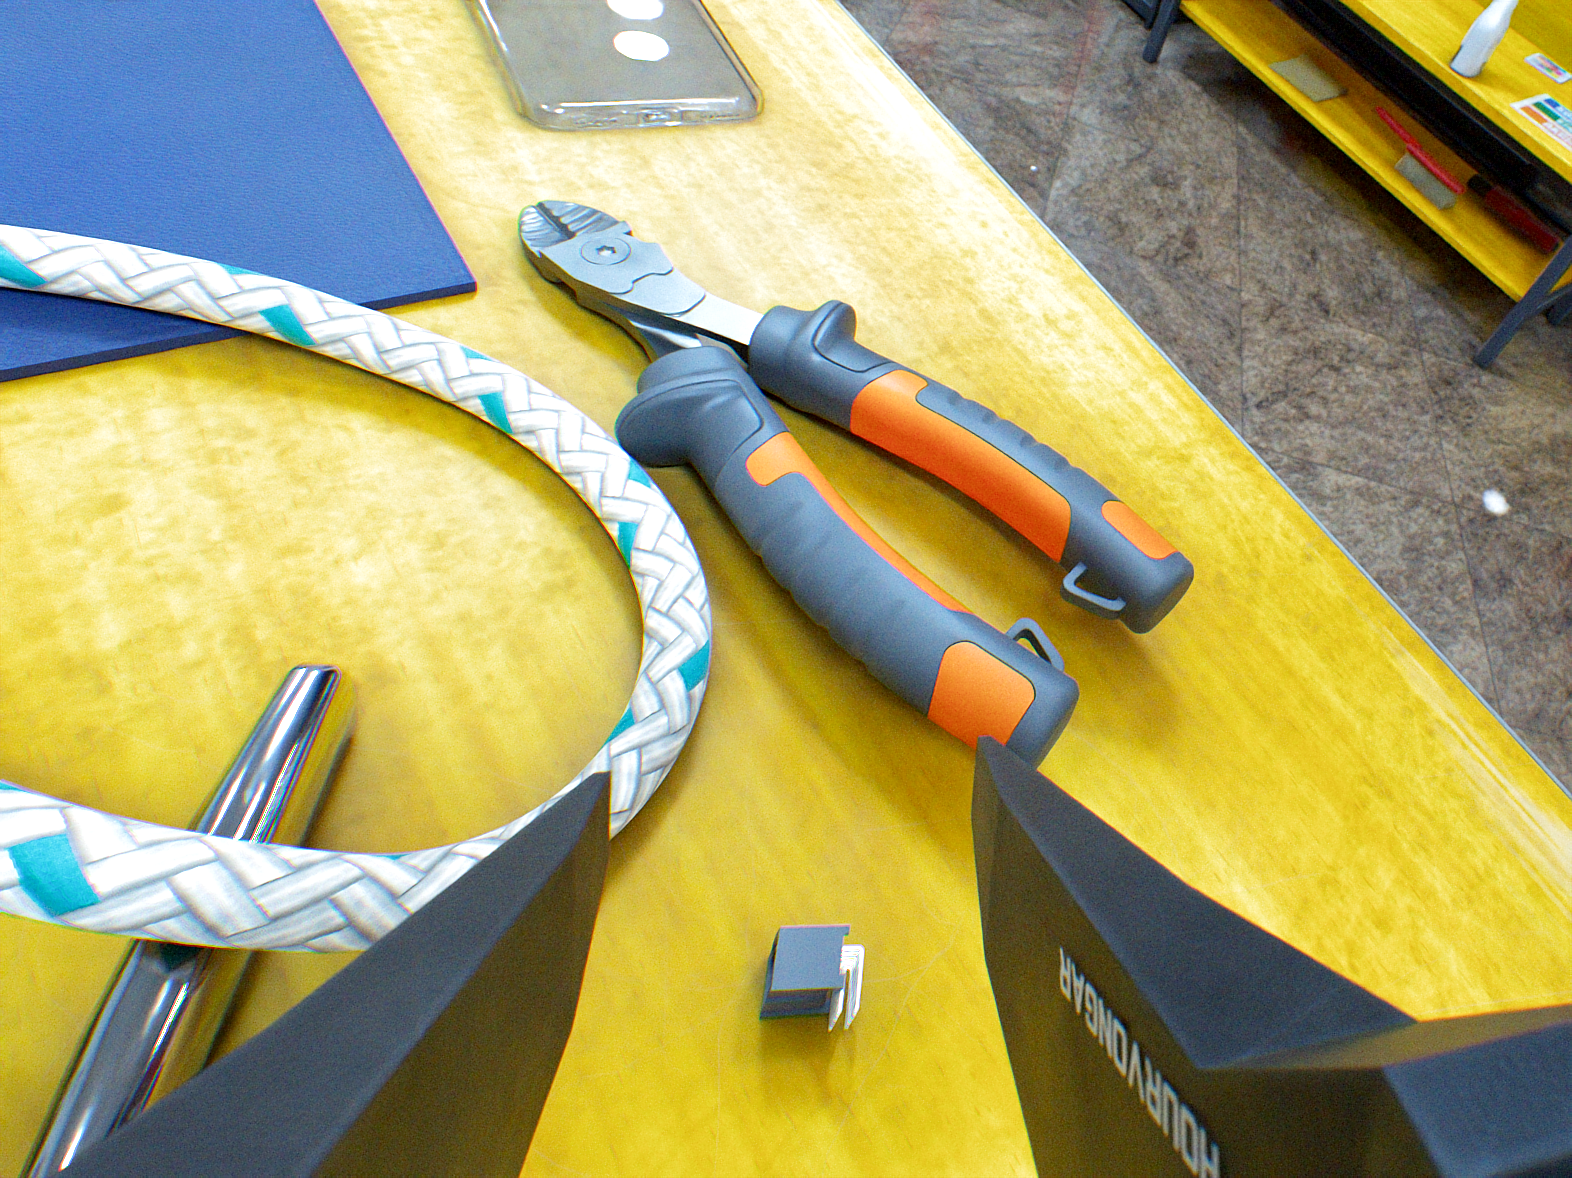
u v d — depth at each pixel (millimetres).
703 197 292
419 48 291
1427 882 226
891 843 190
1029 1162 164
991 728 187
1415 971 211
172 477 187
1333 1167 51
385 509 198
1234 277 1969
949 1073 168
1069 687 193
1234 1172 60
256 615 177
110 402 192
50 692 159
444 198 256
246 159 238
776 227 295
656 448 218
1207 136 2335
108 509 180
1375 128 2314
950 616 197
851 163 329
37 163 217
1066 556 229
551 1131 146
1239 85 2597
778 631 210
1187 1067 65
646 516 204
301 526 190
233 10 269
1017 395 284
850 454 248
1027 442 239
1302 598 271
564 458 208
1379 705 256
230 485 190
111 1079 120
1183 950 76
